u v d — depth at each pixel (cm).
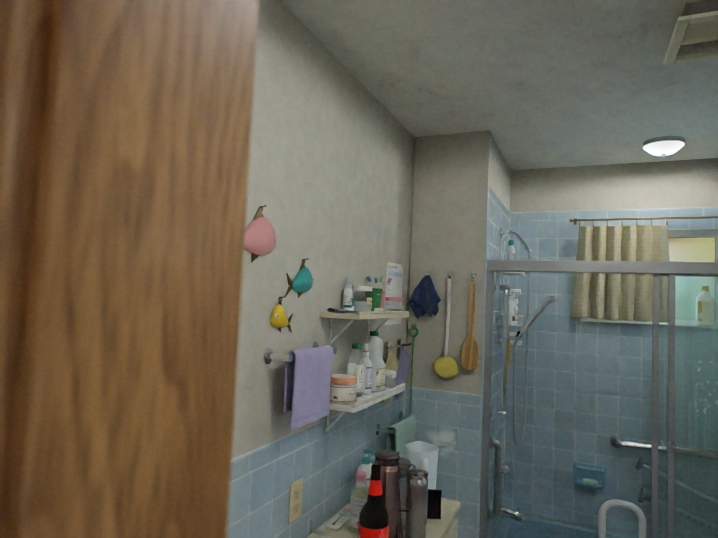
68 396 17.0
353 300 184.9
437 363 238.9
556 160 287.8
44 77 16.8
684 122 222.3
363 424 202.7
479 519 231.5
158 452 20.7
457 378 240.3
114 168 18.6
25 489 15.8
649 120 221.8
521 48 165.0
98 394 18.1
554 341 295.0
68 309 17.0
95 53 17.8
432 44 165.0
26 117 16.2
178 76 21.4
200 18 22.6
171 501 21.4
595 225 291.1
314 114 163.5
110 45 18.3
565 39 158.3
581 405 286.8
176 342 21.5
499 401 281.6
